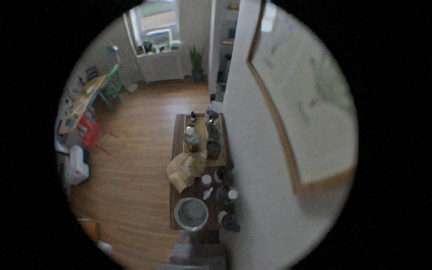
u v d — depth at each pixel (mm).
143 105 2128
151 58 1941
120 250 957
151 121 1952
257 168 376
